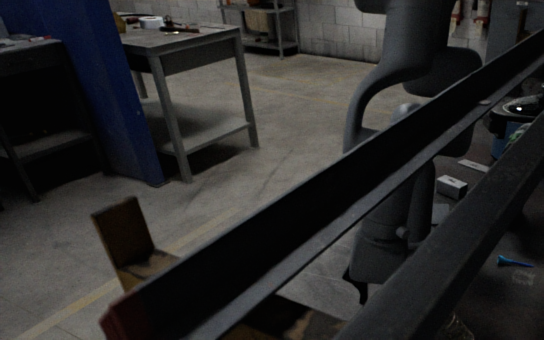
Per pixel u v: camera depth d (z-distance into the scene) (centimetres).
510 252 109.9
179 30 312.5
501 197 41.2
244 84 351.5
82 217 295.8
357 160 44.7
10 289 238.7
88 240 275.0
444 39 87.6
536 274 103.2
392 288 31.1
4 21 309.9
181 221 292.8
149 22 319.4
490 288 99.2
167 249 268.1
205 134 348.8
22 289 238.8
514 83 74.6
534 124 55.9
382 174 48.0
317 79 549.0
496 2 464.0
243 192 323.9
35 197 306.5
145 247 41.2
